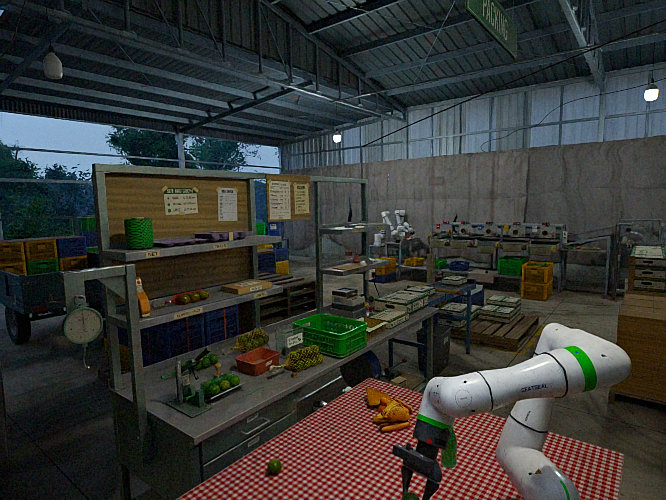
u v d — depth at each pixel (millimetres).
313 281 5022
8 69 6624
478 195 9799
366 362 3222
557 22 6822
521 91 9067
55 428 3300
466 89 9571
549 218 8869
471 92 9732
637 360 3381
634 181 7937
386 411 1831
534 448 1275
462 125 10043
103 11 4970
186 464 1702
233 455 1828
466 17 6821
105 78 7214
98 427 3304
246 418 1877
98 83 7552
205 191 2472
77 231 7071
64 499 2492
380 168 11368
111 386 2092
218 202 2551
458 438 1794
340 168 12320
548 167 8783
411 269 9653
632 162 7918
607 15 6427
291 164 13682
